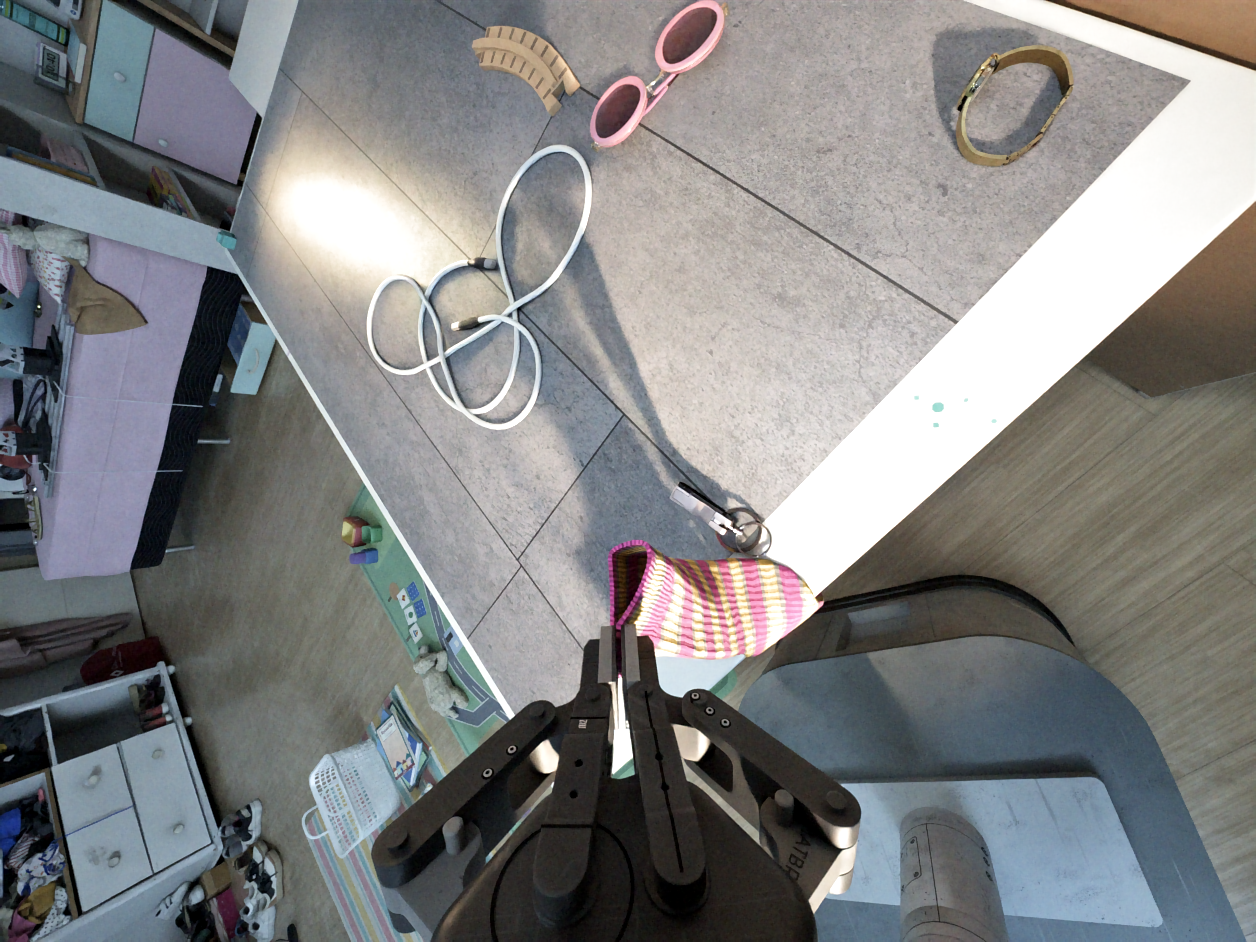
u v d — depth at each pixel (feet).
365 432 2.126
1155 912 1.452
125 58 5.324
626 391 1.394
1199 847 1.422
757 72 1.171
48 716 8.193
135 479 6.946
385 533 5.335
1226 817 2.034
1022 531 2.395
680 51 1.213
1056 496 2.322
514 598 1.655
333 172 2.230
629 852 0.352
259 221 2.660
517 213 1.608
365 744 5.622
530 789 0.470
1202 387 2.052
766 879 0.330
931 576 2.608
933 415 1.001
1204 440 2.052
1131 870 1.481
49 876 6.578
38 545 7.160
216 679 8.210
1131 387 2.172
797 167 1.127
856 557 1.090
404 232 1.944
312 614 6.307
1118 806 1.519
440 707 4.564
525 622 1.630
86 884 6.728
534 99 1.558
